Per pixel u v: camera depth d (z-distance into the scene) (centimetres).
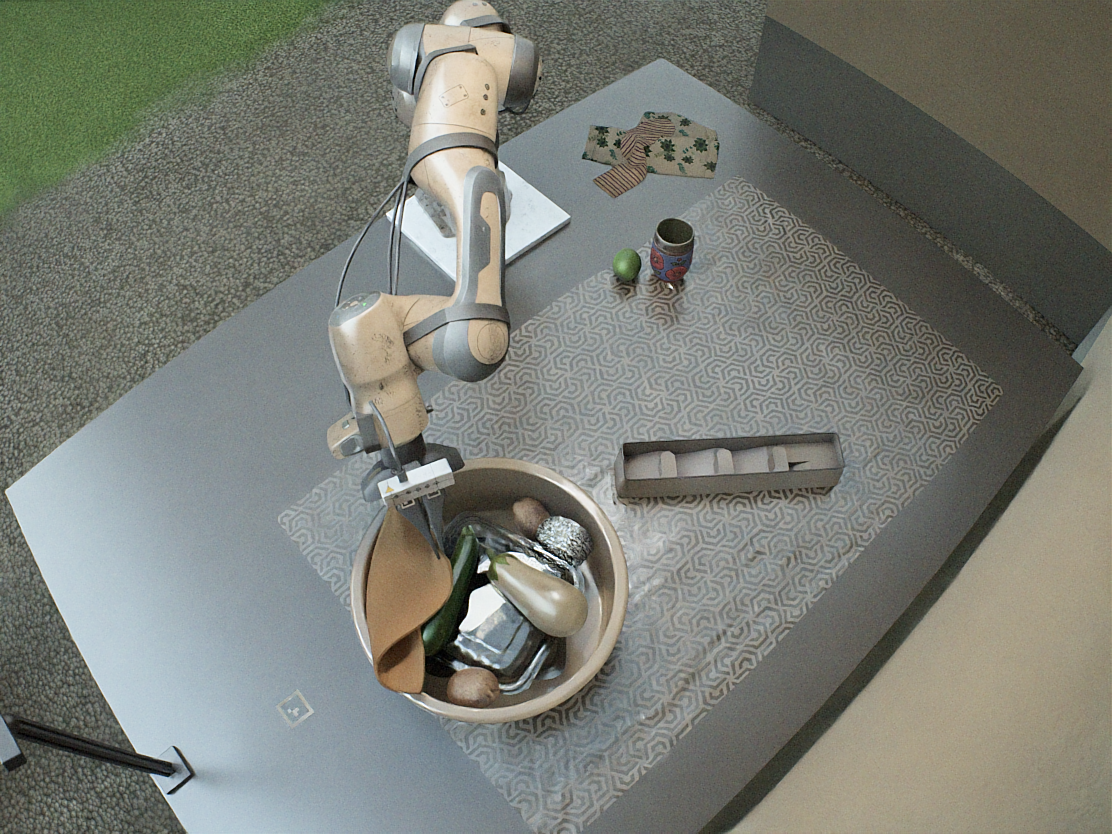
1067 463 111.1
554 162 176.2
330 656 122.6
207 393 146.4
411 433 97.9
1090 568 59.9
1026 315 273.1
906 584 128.5
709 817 110.7
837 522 134.1
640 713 118.7
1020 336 154.2
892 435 142.4
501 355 95.5
